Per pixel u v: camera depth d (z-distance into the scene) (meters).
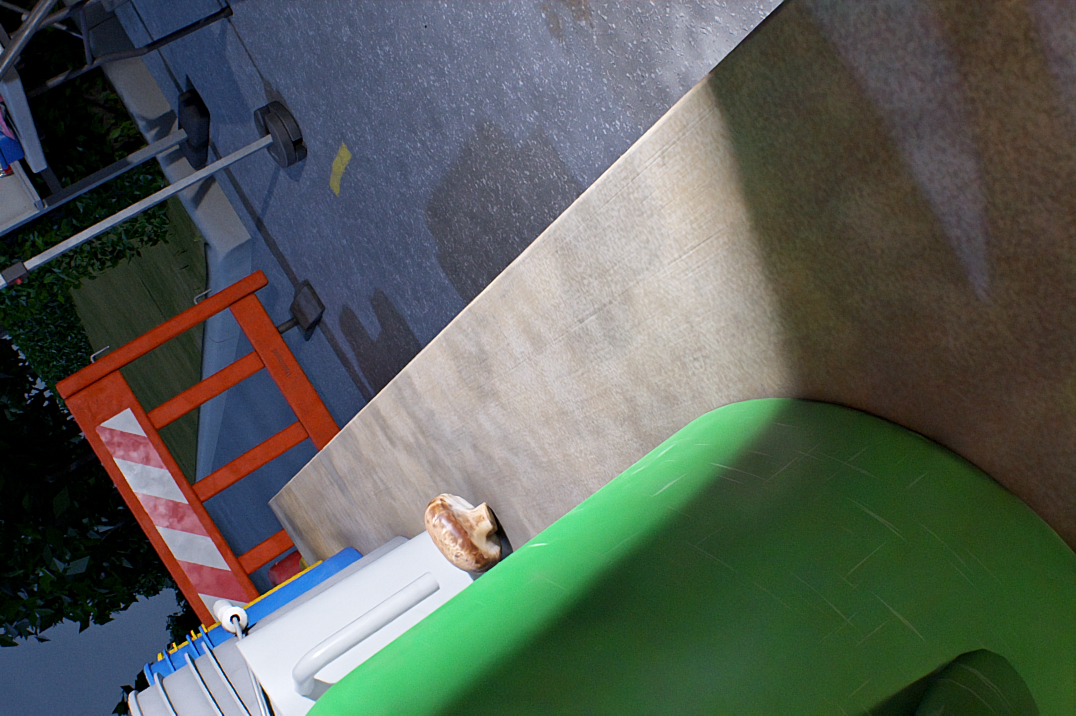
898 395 0.258
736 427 0.289
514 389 0.476
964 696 0.201
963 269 0.219
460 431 0.578
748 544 0.241
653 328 0.342
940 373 0.241
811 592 0.226
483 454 0.566
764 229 0.268
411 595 0.594
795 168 0.246
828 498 0.244
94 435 4.171
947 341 0.234
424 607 0.634
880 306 0.247
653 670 0.221
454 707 0.231
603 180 0.320
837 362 0.272
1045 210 0.193
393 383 0.641
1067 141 0.182
